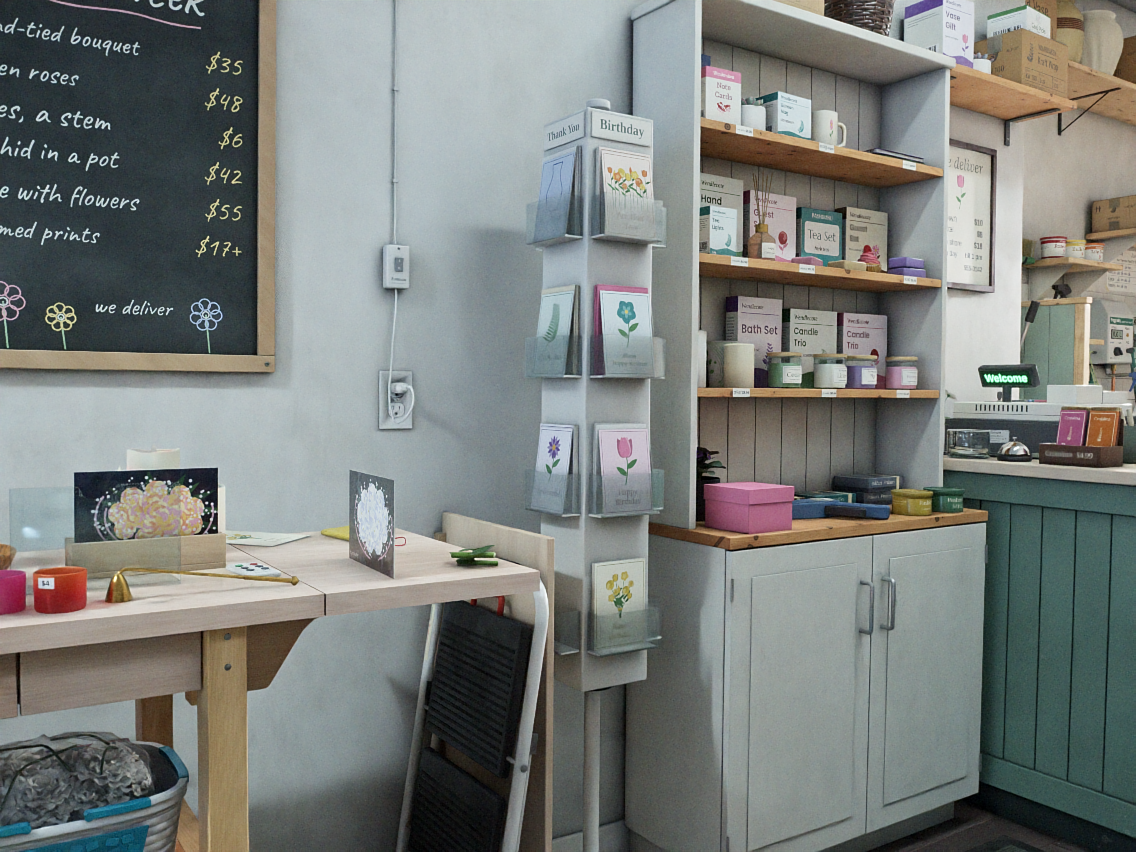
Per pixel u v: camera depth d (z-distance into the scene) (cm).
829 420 261.7
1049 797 239.1
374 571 131.5
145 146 168.4
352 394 191.3
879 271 247.8
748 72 242.0
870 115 267.0
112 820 106.5
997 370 280.1
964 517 240.8
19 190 158.1
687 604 210.0
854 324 259.1
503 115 207.6
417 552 147.3
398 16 193.9
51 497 162.8
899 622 228.0
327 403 188.6
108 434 167.4
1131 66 426.9
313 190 185.7
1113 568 226.6
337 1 187.0
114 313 166.6
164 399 172.2
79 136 162.7
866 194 267.0
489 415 208.1
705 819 205.8
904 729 230.4
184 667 112.0
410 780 194.2
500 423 209.6
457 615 188.1
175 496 130.1
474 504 206.8
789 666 208.5
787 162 240.1
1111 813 226.3
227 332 177.1
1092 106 443.8
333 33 186.8
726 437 241.6
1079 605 233.5
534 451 214.5
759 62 244.3
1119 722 225.6
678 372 211.8
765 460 249.1
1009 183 307.6
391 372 193.1
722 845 201.7
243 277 178.3
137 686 109.3
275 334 182.6
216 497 133.1
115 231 166.2
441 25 199.1
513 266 210.1
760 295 246.4
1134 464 244.3
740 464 244.5
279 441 183.7
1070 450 237.2
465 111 202.7
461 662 183.7
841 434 264.4
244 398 179.9
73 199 162.5
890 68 254.1
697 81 206.8
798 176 252.5
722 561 200.8
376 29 191.5
